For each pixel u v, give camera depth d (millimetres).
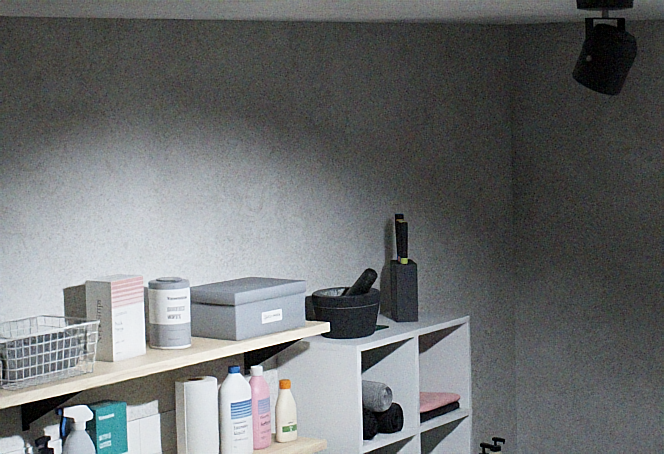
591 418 5648
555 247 5736
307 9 3843
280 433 4455
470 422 5005
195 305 4270
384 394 4640
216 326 4230
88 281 3934
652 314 5541
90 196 4060
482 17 4847
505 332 5754
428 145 5379
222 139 4502
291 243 4742
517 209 5817
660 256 5531
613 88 3365
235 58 4563
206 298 4245
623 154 5611
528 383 5778
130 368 3816
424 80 5374
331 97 4937
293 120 4775
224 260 4486
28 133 3892
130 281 3974
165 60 4318
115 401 3982
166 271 4285
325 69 4917
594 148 5667
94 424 3882
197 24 4433
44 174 3931
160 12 3827
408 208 5265
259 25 4659
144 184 4229
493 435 5659
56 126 3972
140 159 4221
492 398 5662
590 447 5647
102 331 3914
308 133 4833
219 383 4443
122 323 3937
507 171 5806
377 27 5157
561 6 4032
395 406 4681
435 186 5405
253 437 4371
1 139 3818
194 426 4159
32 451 3836
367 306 4632
